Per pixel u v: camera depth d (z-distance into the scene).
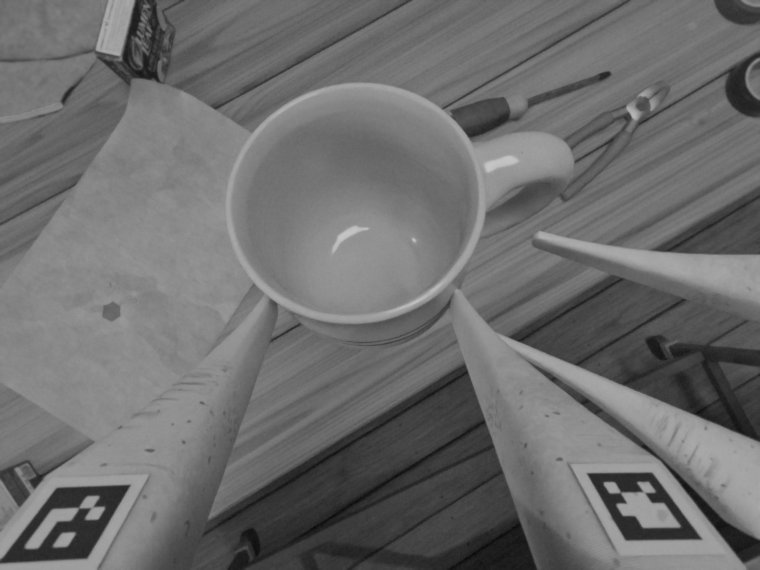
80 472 0.077
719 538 0.070
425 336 0.461
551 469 0.082
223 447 0.102
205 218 0.469
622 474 0.078
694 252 1.246
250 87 0.486
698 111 0.486
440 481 0.987
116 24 0.412
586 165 0.480
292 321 0.461
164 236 0.466
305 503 1.175
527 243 0.471
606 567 0.065
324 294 0.225
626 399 0.139
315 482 1.180
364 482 1.181
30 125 0.477
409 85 0.486
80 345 0.455
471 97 0.485
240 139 0.476
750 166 0.481
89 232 0.466
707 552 0.066
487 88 0.486
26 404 0.451
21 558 0.063
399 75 0.486
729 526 0.985
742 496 0.123
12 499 0.406
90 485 0.074
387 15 0.492
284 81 0.484
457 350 0.460
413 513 1.175
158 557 0.071
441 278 0.131
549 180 0.149
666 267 0.145
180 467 0.082
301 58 0.489
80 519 0.068
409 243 0.232
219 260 0.465
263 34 0.489
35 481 0.437
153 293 0.461
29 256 0.462
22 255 0.464
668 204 0.477
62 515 0.069
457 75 0.487
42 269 0.462
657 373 1.013
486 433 1.196
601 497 0.074
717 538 0.069
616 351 1.220
